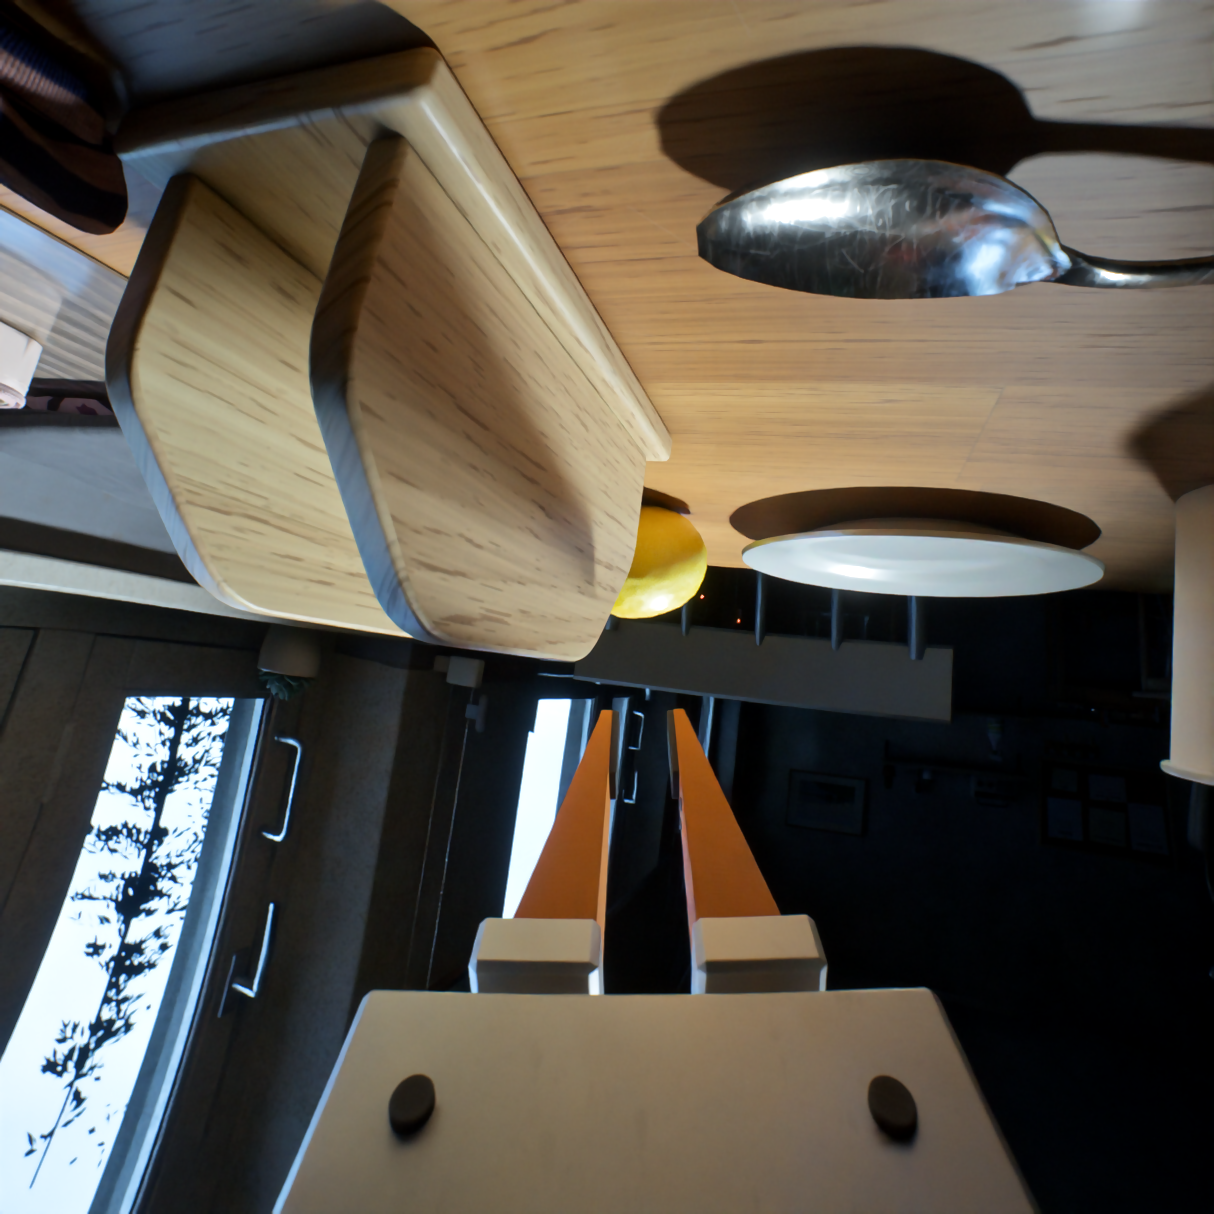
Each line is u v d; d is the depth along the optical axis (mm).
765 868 4493
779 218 119
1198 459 207
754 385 203
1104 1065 3480
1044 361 163
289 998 946
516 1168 78
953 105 95
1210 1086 3513
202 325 119
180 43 100
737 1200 75
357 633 894
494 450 135
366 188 100
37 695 665
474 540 129
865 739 4558
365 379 96
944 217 113
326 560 155
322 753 1052
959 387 184
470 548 128
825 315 159
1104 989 3744
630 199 128
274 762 979
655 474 310
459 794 1197
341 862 987
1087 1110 3092
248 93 104
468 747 1226
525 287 143
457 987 1172
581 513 184
